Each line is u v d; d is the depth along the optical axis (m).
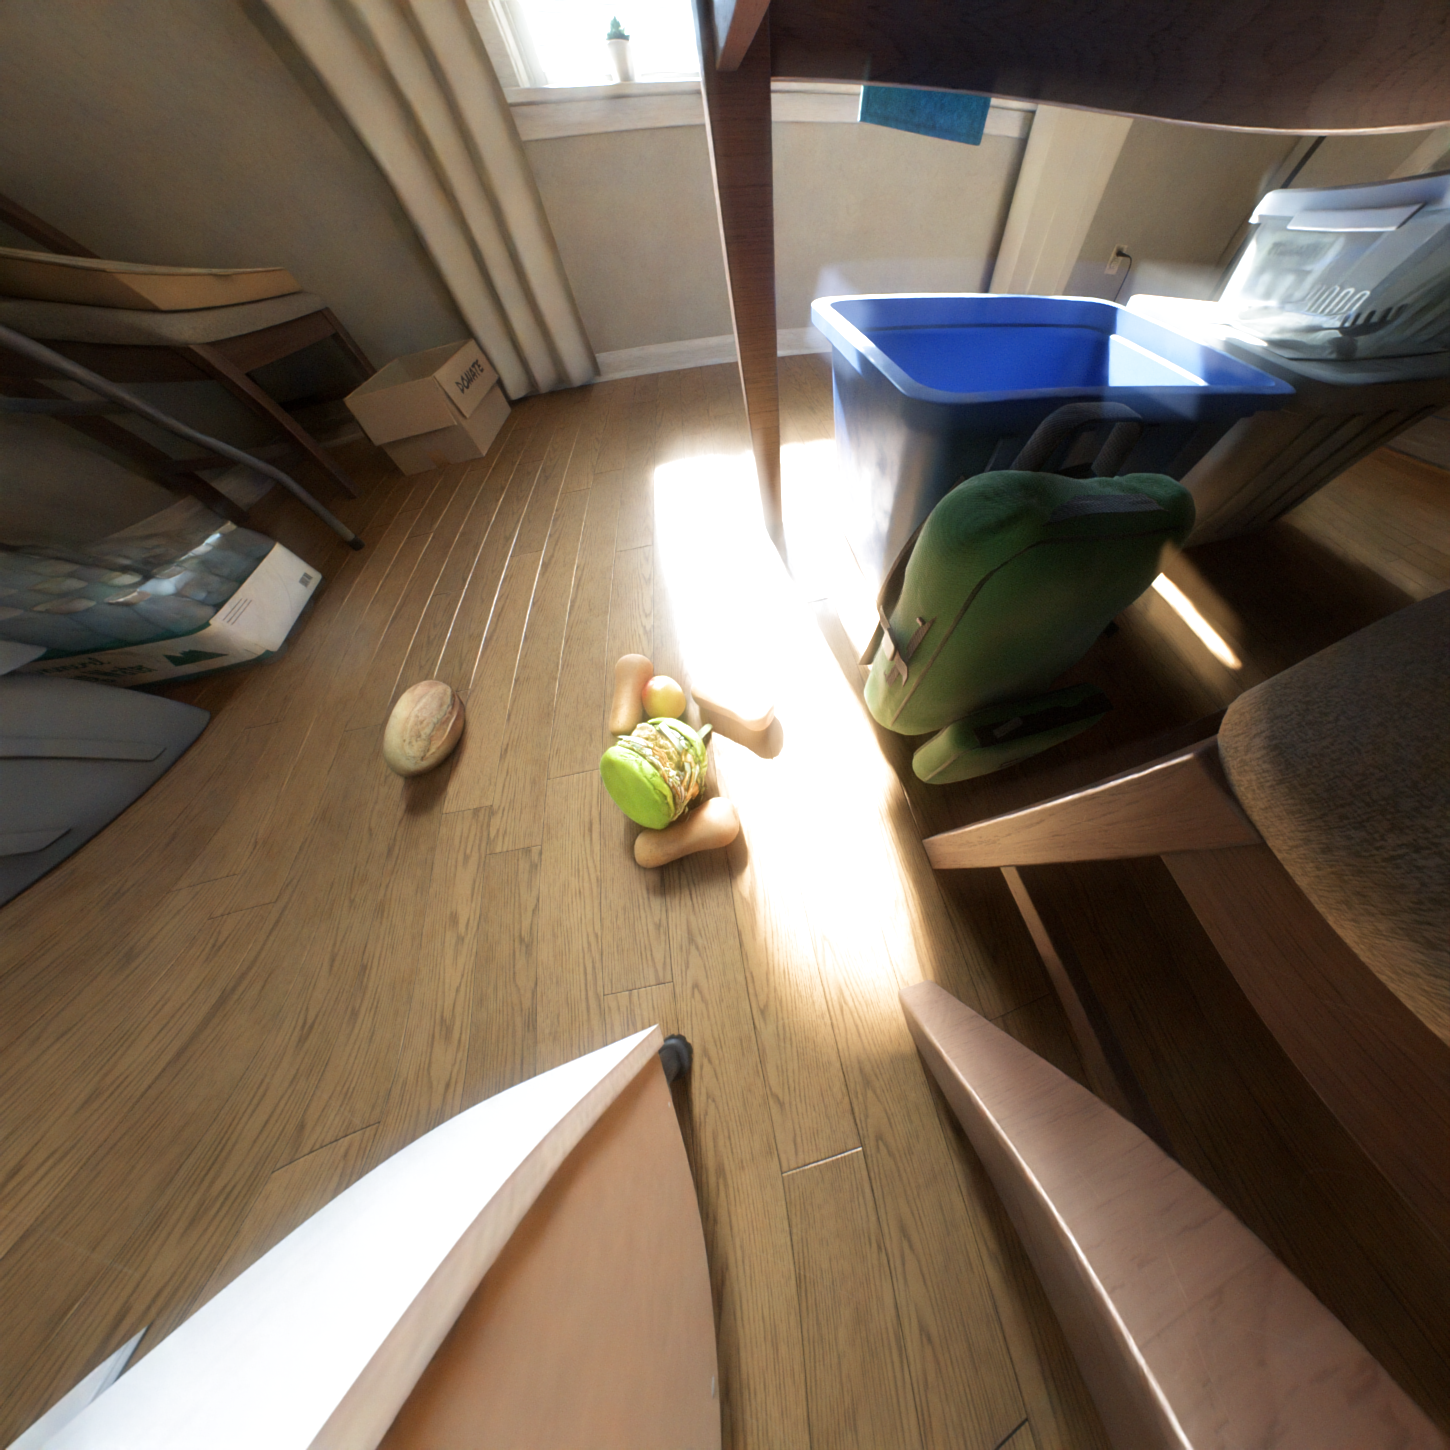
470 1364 0.105
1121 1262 0.090
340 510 0.909
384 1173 0.203
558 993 0.358
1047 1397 0.225
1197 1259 0.087
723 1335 0.232
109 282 0.560
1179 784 0.129
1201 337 0.512
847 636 0.644
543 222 0.897
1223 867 0.122
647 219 1.006
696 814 0.436
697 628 0.655
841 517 0.774
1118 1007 0.344
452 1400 0.101
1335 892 0.084
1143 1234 0.093
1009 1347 0.231
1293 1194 0.267
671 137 0.866
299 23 0.581
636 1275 0.157
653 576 0.729
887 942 0.396
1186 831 0.128
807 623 0.660
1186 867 0.137
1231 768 0.111
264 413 0.711
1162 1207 0.097
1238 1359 0.077
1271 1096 0.295
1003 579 0.258
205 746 0.504
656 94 0.779
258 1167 0.278
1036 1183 0.112
